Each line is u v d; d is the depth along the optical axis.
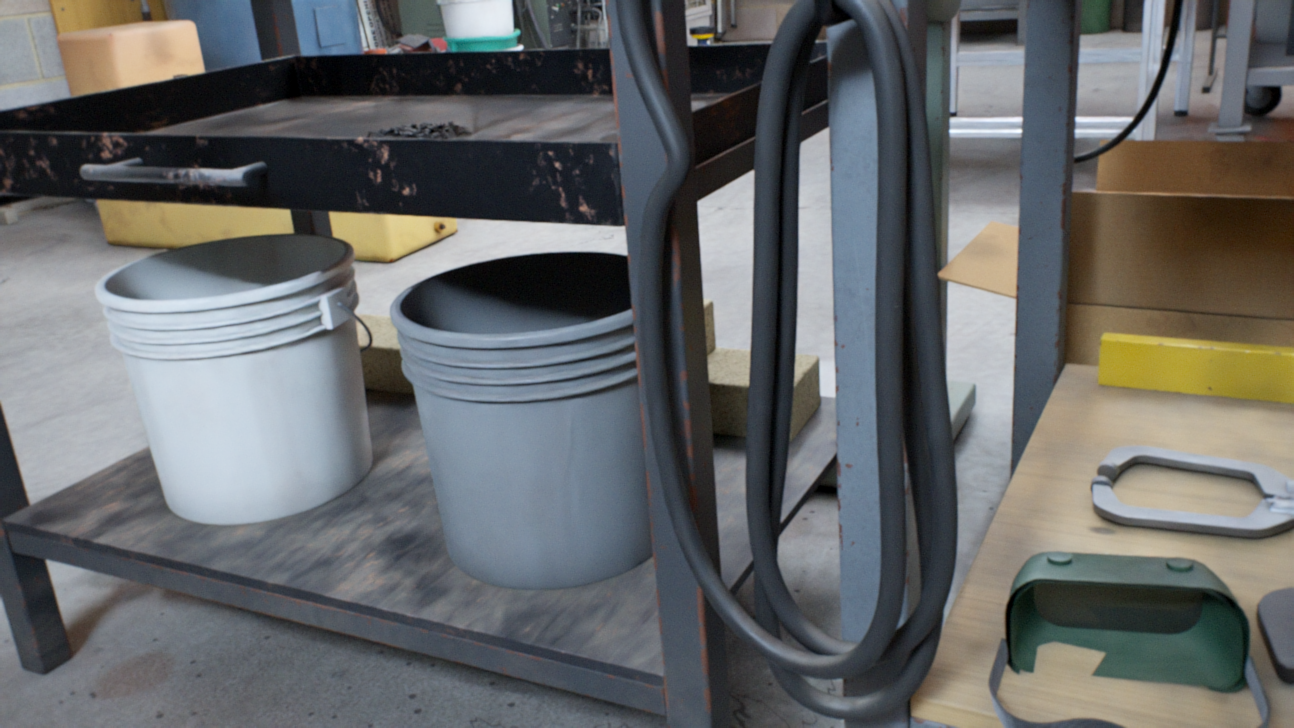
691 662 0.916
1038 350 1.384
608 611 1.029
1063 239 1.331
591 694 0.983
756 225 0.716
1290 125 3.641
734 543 1.122
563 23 4.880
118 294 1.266
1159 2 2.683
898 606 0.753
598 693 0.979
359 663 1.338
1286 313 1.366
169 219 3.235
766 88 0.682
